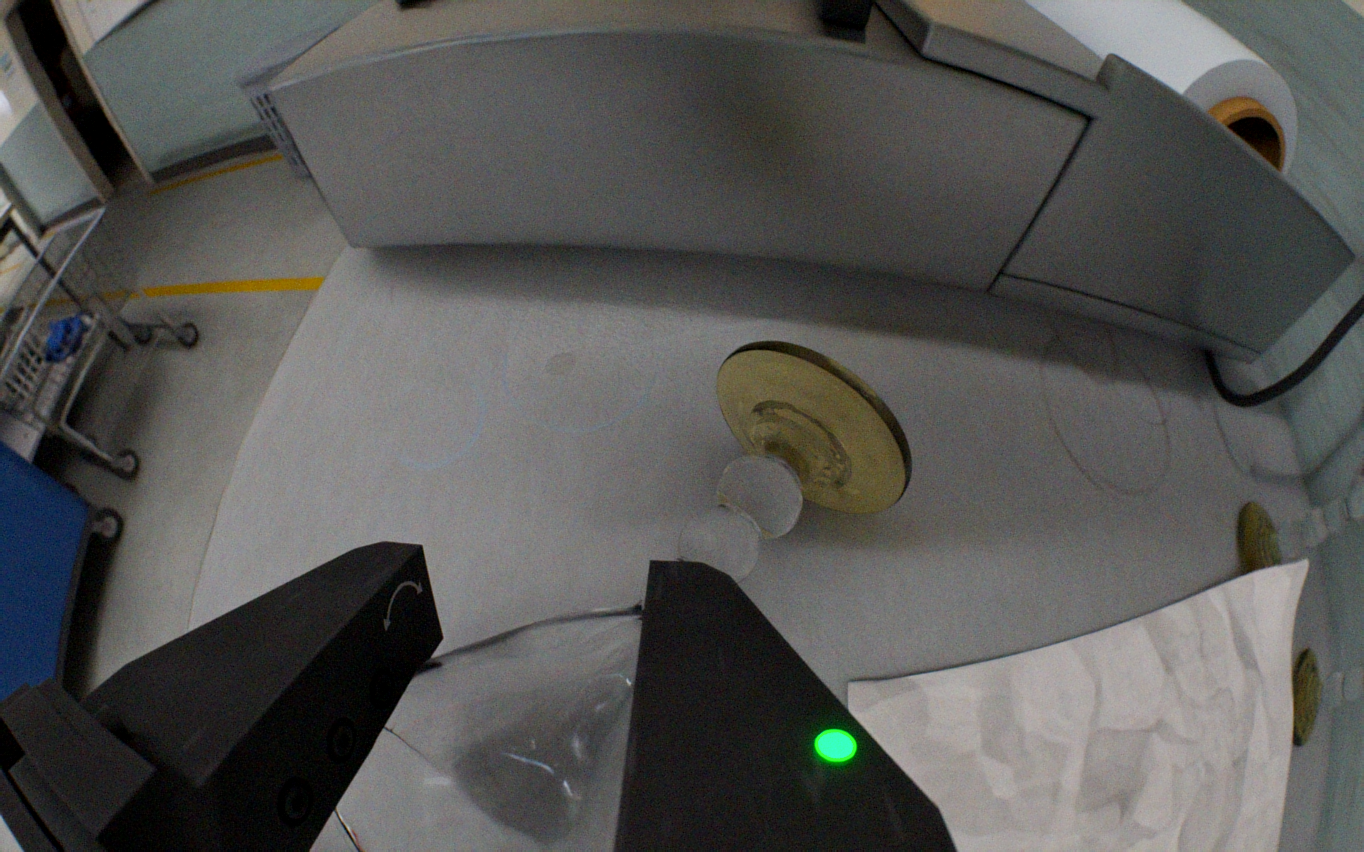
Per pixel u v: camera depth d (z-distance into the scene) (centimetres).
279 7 130.9
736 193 16.6
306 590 7.2
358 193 17.2
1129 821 8.6
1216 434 17.0
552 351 18.6
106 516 87.9
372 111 13.9
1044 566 14.3
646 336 19.0
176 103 158.8
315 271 146.1
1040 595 13.8
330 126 14.2
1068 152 12.2
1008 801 10.2
